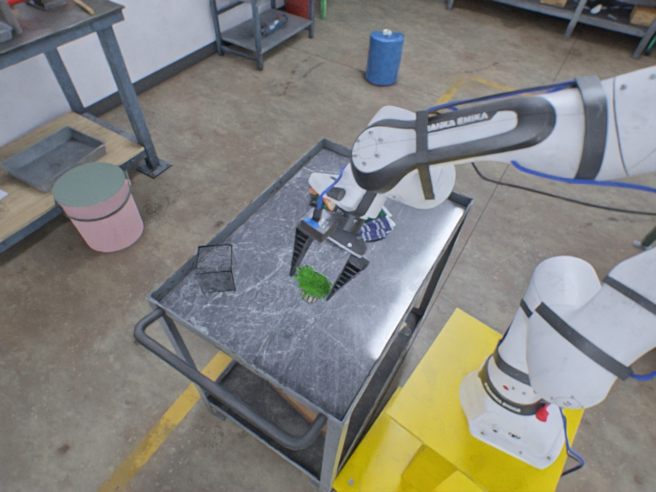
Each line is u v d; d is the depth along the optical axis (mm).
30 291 1908
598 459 1543
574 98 440
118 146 2331
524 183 2555
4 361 1689
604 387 547
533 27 4114
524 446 829
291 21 3580
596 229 2323
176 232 2178
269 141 2723
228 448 1514
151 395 1626
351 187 657
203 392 1290
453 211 1145
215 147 2657
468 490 1448
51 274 1973
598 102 421
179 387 1651
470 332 1008
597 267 2144
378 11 4211
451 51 3692
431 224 1109
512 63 3591
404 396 899
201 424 1564
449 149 482
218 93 3077
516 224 2322
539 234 2279
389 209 1140
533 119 436
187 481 1440
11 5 1692
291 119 2898
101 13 1775
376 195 667
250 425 1341
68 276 1970
